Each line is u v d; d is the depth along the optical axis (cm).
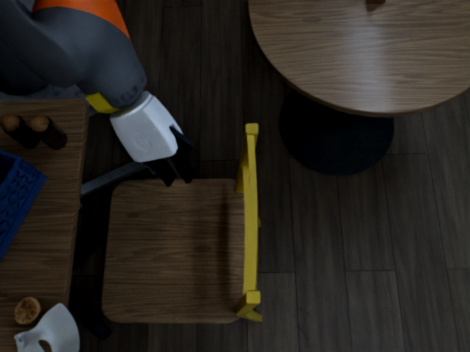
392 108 111.1
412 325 164.5
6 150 115.0
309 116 191.2
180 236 134.8
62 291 102.5
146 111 76.3
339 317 167.2
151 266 132.5
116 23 70.2
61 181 111.2
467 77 112.3
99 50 68.3
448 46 115.5
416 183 181.4
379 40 117.6
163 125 78.1
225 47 208.5
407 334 163.7
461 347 161.0
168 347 168.1
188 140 80.6
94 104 74.9
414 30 117.8
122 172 177.1
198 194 138.6
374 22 119.4
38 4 67.4
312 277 172.5
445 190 179.6
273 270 174.4
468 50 114.7
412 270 170.7
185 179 85.0
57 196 110.0
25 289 103.2
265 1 124.1
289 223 179.9
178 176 189.7
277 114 195.7
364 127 187.8
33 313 100.1
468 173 181.2
